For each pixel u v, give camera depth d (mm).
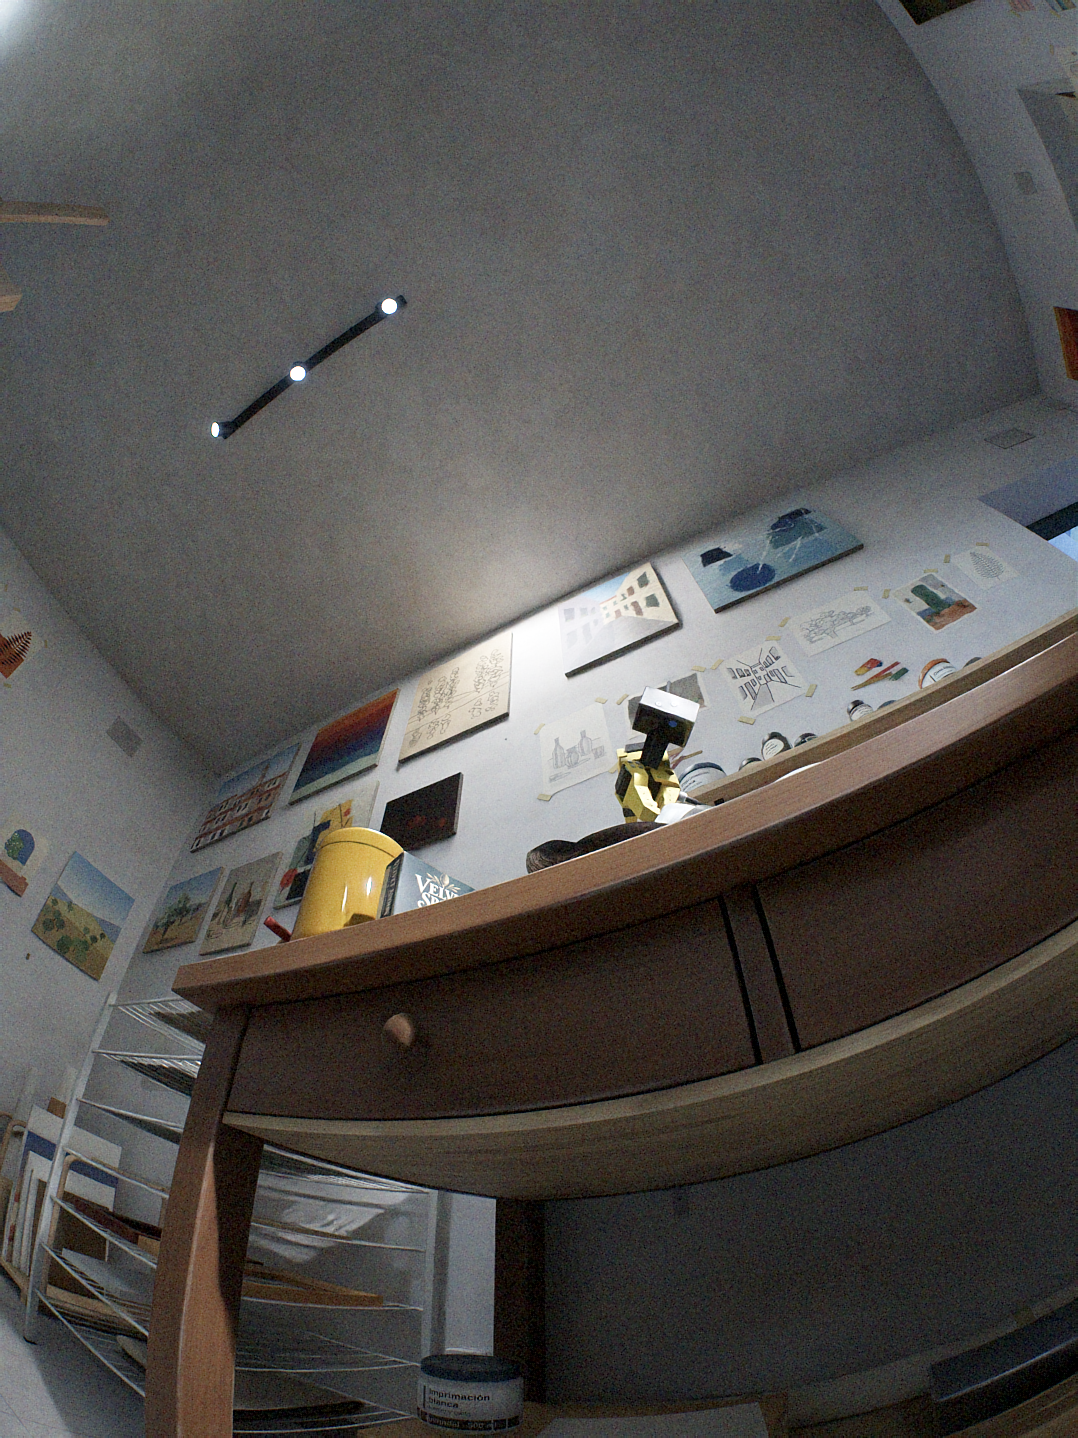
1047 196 805
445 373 1814
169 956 1863
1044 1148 374
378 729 2287
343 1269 698
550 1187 515
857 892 286
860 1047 221
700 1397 329
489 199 1418
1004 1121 448
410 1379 465
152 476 1968
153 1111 1235
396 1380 466
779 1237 509
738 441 1948
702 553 2005
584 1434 196
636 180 1360
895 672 1169
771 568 1710
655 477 2051
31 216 551
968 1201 393
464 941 371
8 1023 1311
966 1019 218
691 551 2058
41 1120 895
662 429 1936
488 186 1386
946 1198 418
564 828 1385
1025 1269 247
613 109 1179
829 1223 489
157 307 1535
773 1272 467
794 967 275
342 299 1622
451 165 1329
